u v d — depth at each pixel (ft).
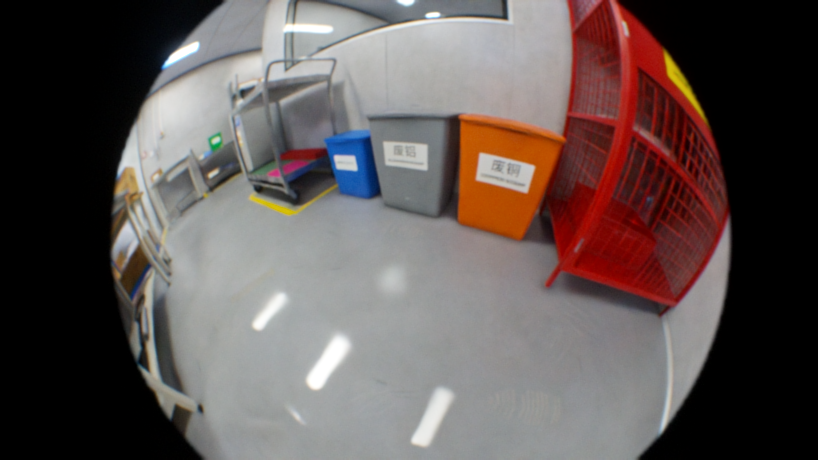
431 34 1.953
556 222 2.296
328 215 3.198
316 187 4.170
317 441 0.772
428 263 2.365
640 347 1.016
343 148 2.966
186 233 2.910
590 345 1.337
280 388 1.081
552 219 2.380
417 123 2.147
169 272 1.618
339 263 2.343
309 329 1.627
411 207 3.158
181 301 1.349
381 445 0.854
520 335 1.599
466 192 2.548
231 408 0.658
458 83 2.475
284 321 1.648
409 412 1.108
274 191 4.245
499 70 2.054
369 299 1.960
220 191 5.191
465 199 2.629
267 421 0.756
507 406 1.080
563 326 1.593
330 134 4.169
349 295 1.986
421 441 0.901
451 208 3.335
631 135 0.653
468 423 1.009
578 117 1.540
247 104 2.204
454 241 2.675
